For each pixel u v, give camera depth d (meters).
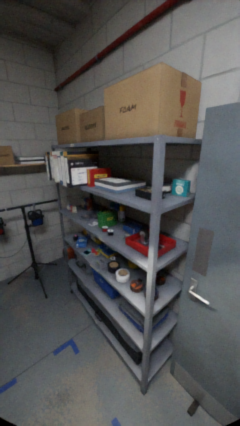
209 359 1.099
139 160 1.452
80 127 1.355
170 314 1.455
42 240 2.785
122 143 0.907
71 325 1.870
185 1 0.927
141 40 1.194
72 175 1.328
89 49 1.652
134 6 1.178
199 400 1.244
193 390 1.271
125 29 1.279
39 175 2.516
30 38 1.981
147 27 1.138
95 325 1.870
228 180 0.801
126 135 0.938
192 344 1.185
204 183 0.891
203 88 0.957
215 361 1.067
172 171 1.229
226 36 0.826
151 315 1.057
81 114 1.301
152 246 0.891
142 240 1.215
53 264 2.810
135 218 1.650
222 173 0.815
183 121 0.885
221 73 0.878
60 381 1.403
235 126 0.734
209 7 0.850
